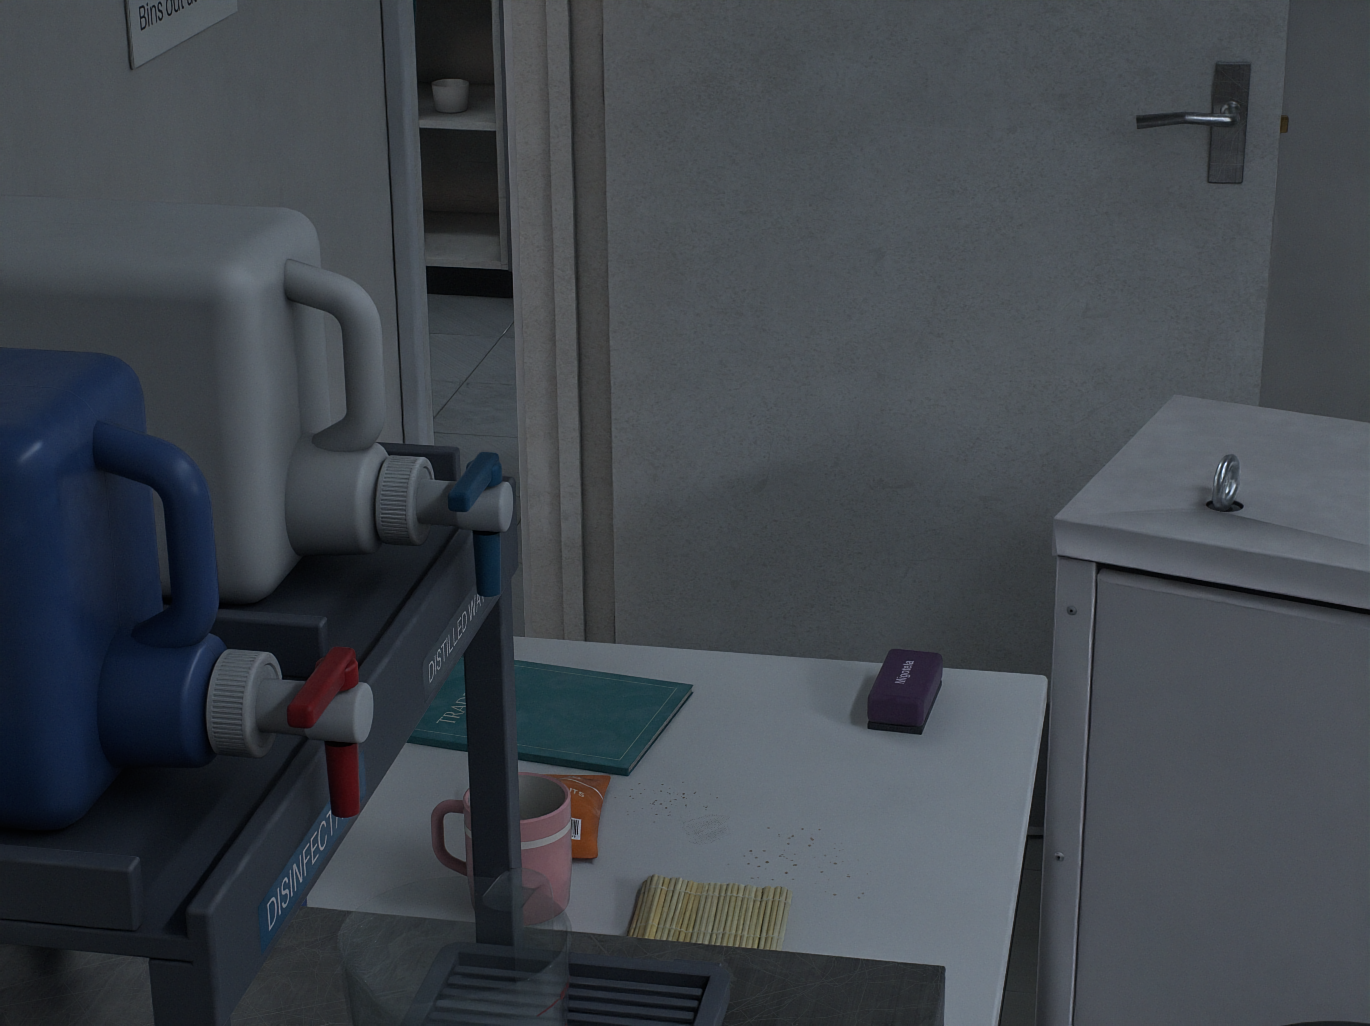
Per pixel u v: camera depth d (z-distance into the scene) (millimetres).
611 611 3597
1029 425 3389
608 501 3537
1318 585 2537
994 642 3507
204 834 1157
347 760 1170
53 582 1107
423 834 2114
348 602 1391
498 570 1406
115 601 1167
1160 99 3216
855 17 3216
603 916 1994
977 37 3210
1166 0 3171
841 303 3353
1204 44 3186
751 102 3268
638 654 2429
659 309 3381
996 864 2063
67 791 1141
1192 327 3319
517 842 1605
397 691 1313
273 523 1369
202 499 1137
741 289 3360
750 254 3341
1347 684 2568
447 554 1415
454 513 1388
